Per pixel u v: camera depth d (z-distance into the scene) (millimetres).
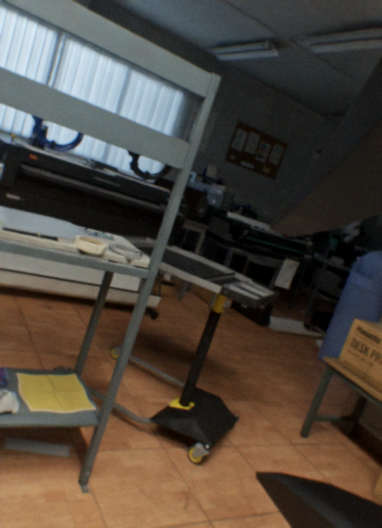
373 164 116
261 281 7023
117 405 2098
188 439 2168
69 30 1205
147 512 1639
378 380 2309
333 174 120
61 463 1729
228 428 2202
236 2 4434
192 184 6113
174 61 1359
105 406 1607
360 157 114
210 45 6105
